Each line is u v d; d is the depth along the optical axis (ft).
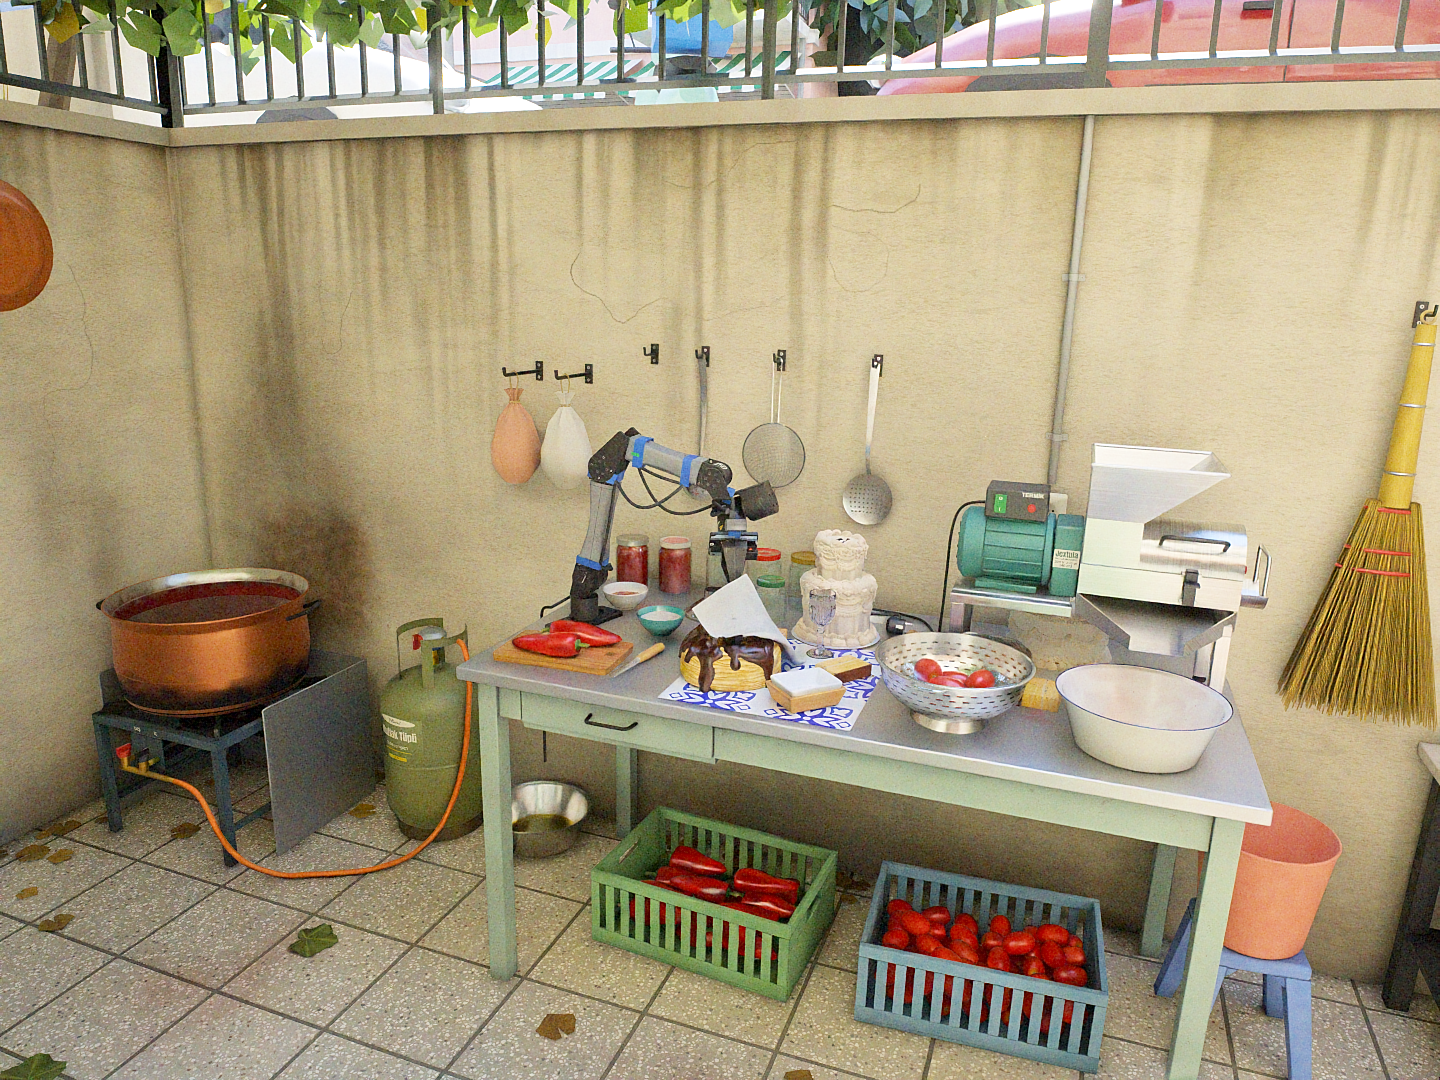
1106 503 5.944
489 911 7.058
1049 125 6.802
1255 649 7.108
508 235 8.433
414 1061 6.398
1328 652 6.680
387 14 8.337
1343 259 6.376
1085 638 6.698
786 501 8.106
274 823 8.543
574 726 6.458
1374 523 6.445
